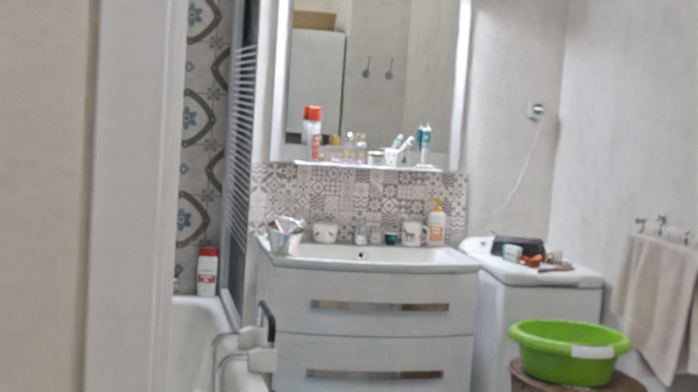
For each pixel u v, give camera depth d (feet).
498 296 12.385
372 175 13.712
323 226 13.249
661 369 10.341
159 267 2.974
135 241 2.916
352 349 12.152
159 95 2.886
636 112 12.028
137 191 2.902
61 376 2.953
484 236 14.164
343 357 12.150
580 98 13.547
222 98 13.189
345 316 12.101
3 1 2.810
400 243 13.813
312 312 12.075
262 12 13.201
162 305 3.133
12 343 2.915
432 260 13.480
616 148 12.478
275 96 13.288
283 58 13.256
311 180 13.551
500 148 14.073
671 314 10.251
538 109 13.894
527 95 14.070
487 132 14.009
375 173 13.718
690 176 10.807
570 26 13.967
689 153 10.847
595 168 13.013
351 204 13.696
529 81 14.054
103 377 2.939
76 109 2.881
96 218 2.887
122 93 2.864
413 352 12.331
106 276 2.910
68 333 2.944
